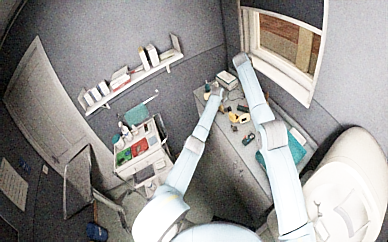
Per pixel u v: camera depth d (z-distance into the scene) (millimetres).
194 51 1333
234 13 1052
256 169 827
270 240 1051
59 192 1101
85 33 796
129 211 1649
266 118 456
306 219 235
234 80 1335
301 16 526
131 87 1245
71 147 1258
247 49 1274
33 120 832
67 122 1117
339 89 444
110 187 1900
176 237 290
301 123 840
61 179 1243
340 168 256
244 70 575
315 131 716
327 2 311
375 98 197
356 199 240
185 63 1363
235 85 1374
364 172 159
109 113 1265
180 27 1146
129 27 959
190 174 581
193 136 738
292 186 297
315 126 707
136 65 1160
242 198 1294
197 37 1264
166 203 364
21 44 406
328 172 315
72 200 868
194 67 1430
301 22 542
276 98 1037
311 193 438
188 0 1031
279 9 650
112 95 975
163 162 1454
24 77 586
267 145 400
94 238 1182
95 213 1641
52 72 756
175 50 1163
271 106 1111
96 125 1253
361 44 211
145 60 994
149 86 1326
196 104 1633
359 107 323
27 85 645
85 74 963
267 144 399
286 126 947
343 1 210
